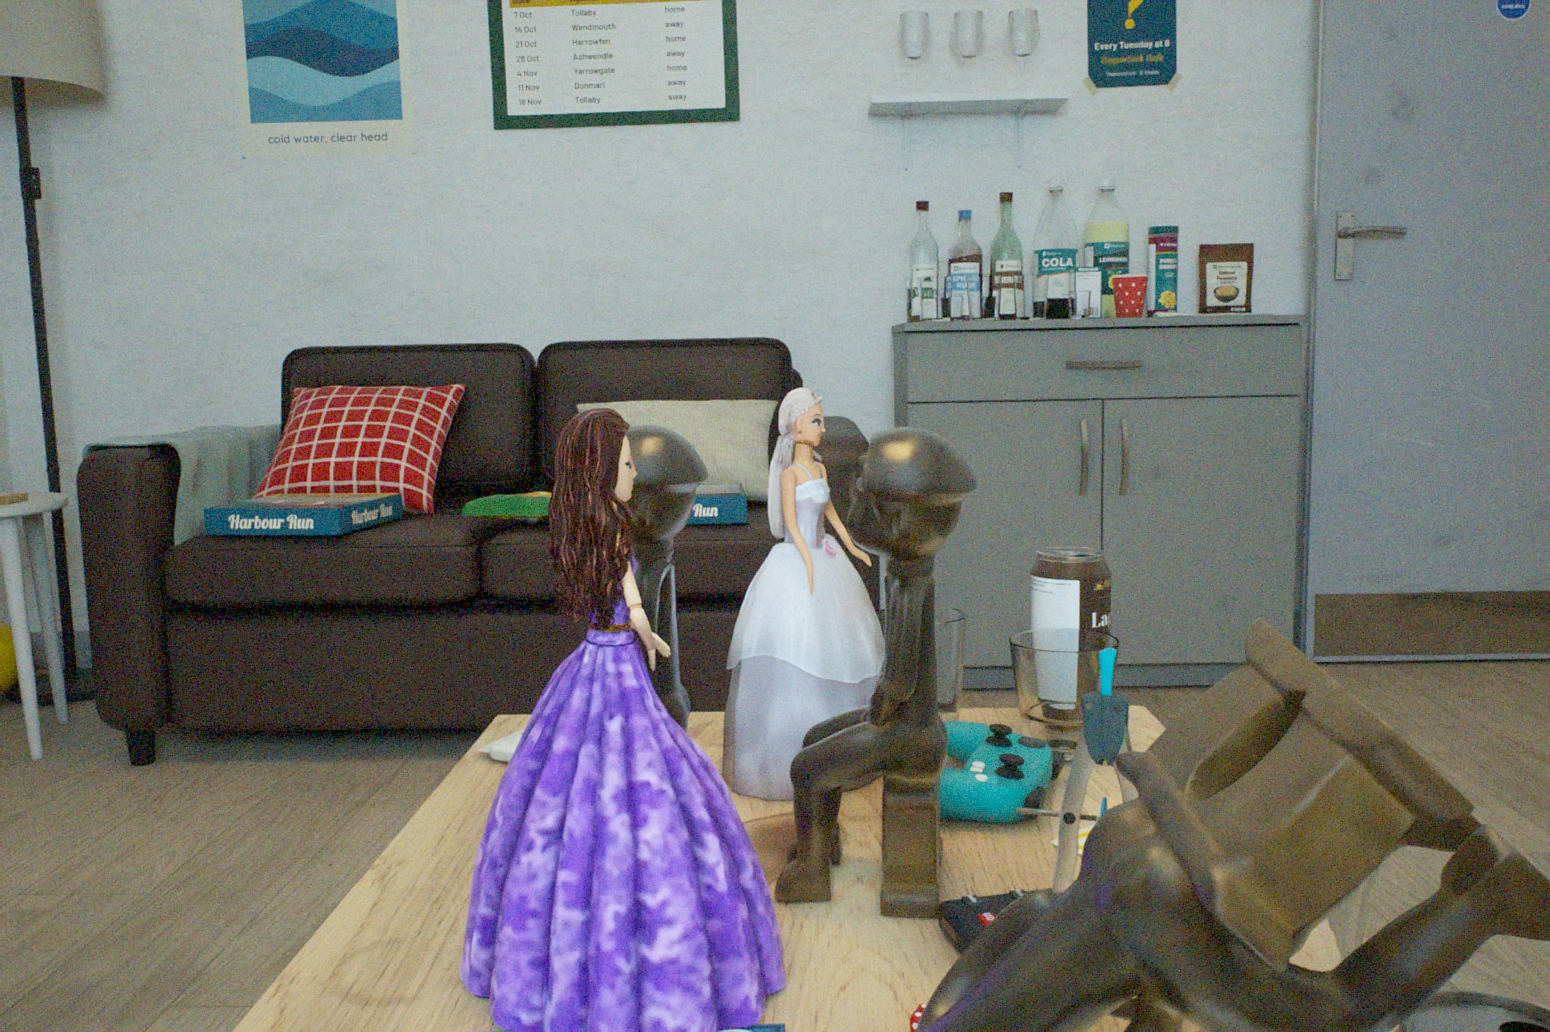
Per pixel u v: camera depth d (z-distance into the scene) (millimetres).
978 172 3113
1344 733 363
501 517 2415
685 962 593
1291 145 3091
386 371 2906
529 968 608
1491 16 2880
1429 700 2755
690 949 595
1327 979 390
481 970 646
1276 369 2755
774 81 3096
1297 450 2776
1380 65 2898
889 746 737
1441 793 351
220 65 3116
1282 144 3091
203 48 3112
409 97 3115
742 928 615
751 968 618
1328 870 363
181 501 2462
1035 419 2779
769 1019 625
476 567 2375
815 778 741
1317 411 2997
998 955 458
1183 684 2893
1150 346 2754
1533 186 2924
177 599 2364
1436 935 377
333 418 2712
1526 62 2891
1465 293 2957
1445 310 2962
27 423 3235
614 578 624
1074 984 399
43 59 2788
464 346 2943
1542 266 2946
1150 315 3050
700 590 2355
